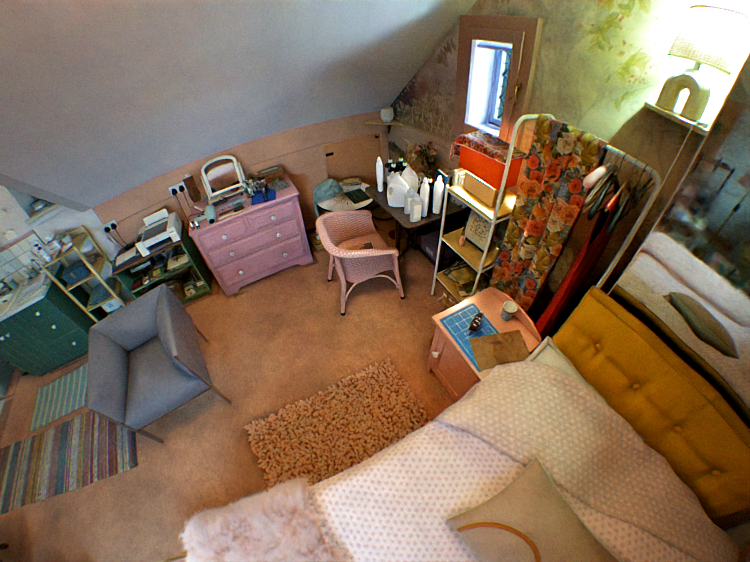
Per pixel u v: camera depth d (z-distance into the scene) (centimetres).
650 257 78.6
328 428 167.9
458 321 148.4
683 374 68.8
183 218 227.3
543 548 56.6
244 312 237.3
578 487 70.4
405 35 141.7
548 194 117.4
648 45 63.1
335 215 216.9
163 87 105.9
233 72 123.3
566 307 132.2
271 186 231.4
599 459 74.5
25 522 94.3
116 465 138.0
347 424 171.2
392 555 75.1
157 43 78.8
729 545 40.8
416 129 233.3
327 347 212.4
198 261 241.0
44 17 41.1
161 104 117.1
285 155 242.4
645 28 60.5
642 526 54.3
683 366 70.1
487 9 114.7
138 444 151.8
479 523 71.7
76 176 124.6
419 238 294.8
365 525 83.3
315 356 207.3
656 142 79.2
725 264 53.3
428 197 179.9
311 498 91.2
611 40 74.1
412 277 257.8
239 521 79.9
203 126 160.9
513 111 136.4
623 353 87.9
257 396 185.0
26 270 150.9
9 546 80.2
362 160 289.6
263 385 191.0
